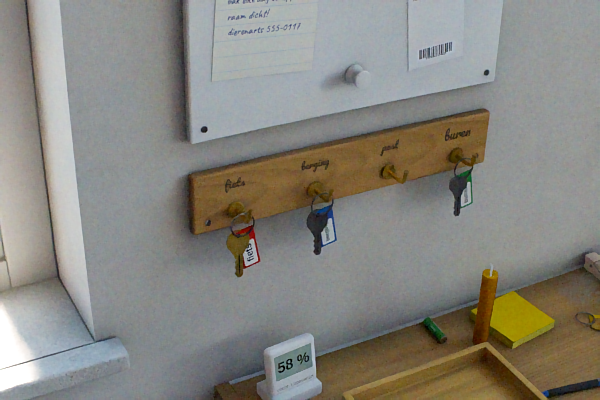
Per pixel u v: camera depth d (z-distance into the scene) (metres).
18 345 0.974
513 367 1.093
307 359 1.062
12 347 0.971
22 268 1.050
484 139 1.080
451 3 0.958
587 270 1.297
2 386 0.921
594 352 1.150
